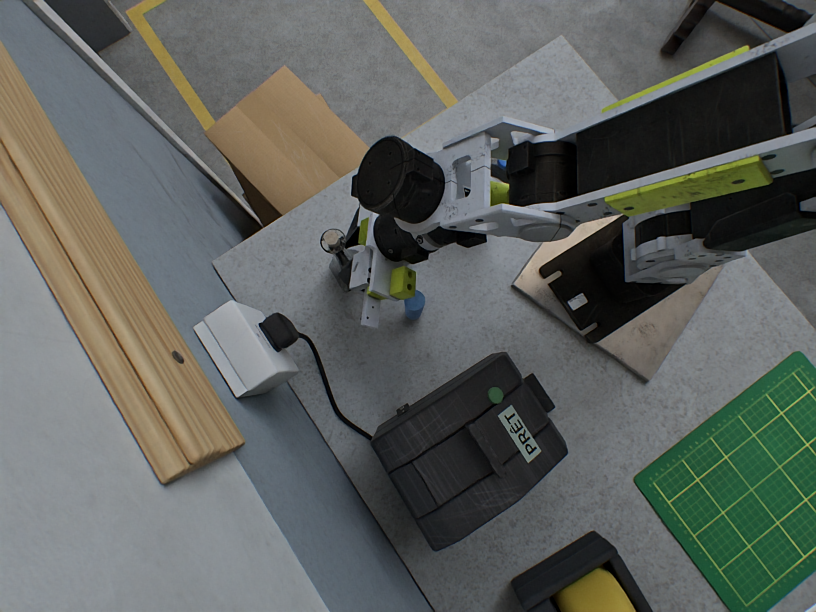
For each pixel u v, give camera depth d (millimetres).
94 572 169
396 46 1678
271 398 489
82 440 205
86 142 464
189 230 624
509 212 310
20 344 207
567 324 589
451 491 429
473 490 429
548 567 521
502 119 318
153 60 1675
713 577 540
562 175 324
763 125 230
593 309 577
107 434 222
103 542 181
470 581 543
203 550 233
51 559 157
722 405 576
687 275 456
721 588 538
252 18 1702
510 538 551
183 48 1682
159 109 1641
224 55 1676
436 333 595
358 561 420
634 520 554
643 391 580
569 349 590
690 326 594
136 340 260
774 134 226
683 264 427
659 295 580
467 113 648
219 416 317
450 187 348
